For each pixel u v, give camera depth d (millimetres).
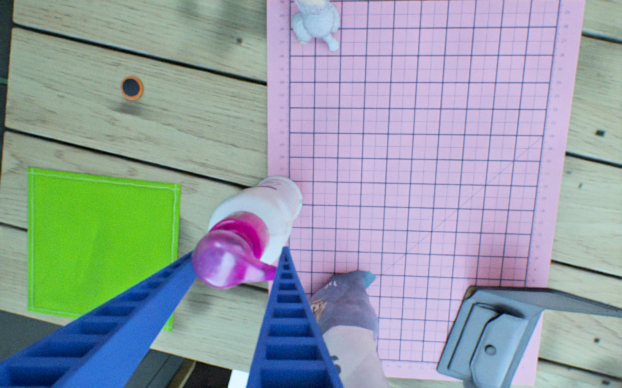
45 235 337
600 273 317
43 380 78
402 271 316
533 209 299
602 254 304
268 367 78
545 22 274
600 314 247
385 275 317
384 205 307
